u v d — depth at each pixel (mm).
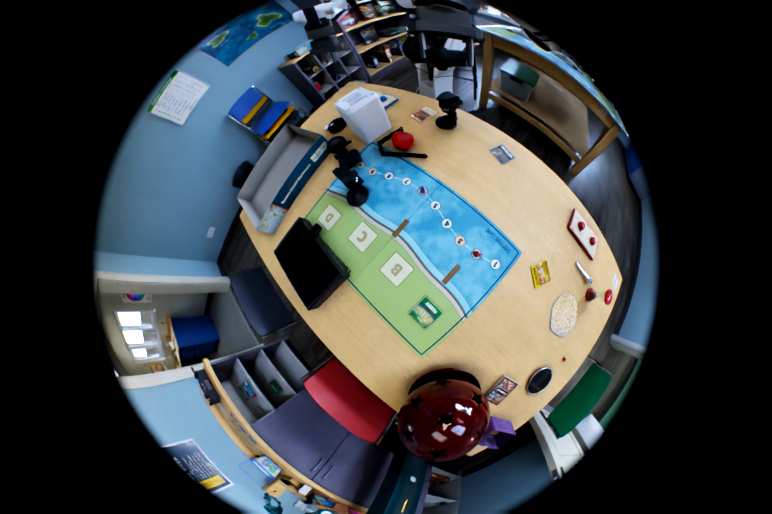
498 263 368
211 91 501
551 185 313
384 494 298
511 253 358
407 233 444
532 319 327
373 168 485
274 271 588
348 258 491
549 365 284
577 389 262
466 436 183
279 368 1383
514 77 501
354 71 1204
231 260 1904
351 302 484
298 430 730
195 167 954
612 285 197
